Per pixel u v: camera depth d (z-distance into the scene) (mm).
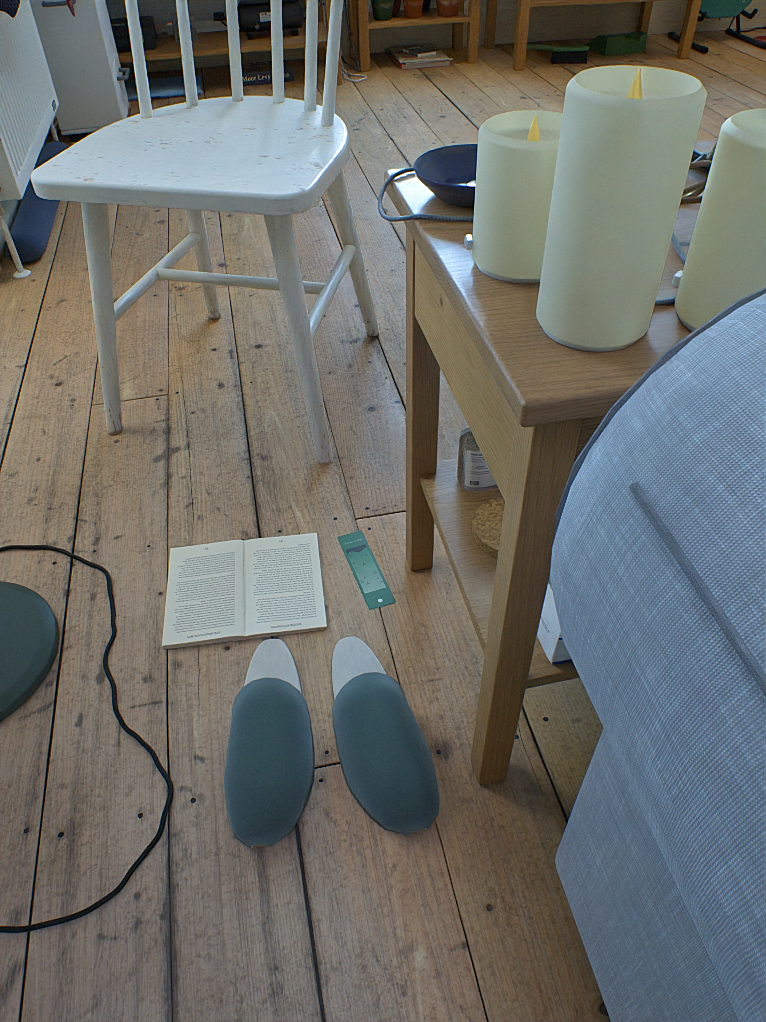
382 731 813
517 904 742
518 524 539
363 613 1013
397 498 1178
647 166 387
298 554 1086
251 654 969
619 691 298
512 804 817
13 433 1324
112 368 1230
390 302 1633
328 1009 680
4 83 1712
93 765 861
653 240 420
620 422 311
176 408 1366
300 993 690
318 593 1032
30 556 1105
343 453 1261
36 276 1769
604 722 334
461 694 919
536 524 539
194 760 863
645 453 289
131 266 1793
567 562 334
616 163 389
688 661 255
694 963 417
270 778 788
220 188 954
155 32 2884
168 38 2938
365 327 1522
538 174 482
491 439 577
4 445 1301
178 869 774
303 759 816
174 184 969
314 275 1734
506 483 557
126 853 787
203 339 1539
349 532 1125
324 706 911
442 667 948
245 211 956
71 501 1190
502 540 585
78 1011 681
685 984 433
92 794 835
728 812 235
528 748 865
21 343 1547
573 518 330
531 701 909
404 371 1435
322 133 1103
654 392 299
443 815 810
